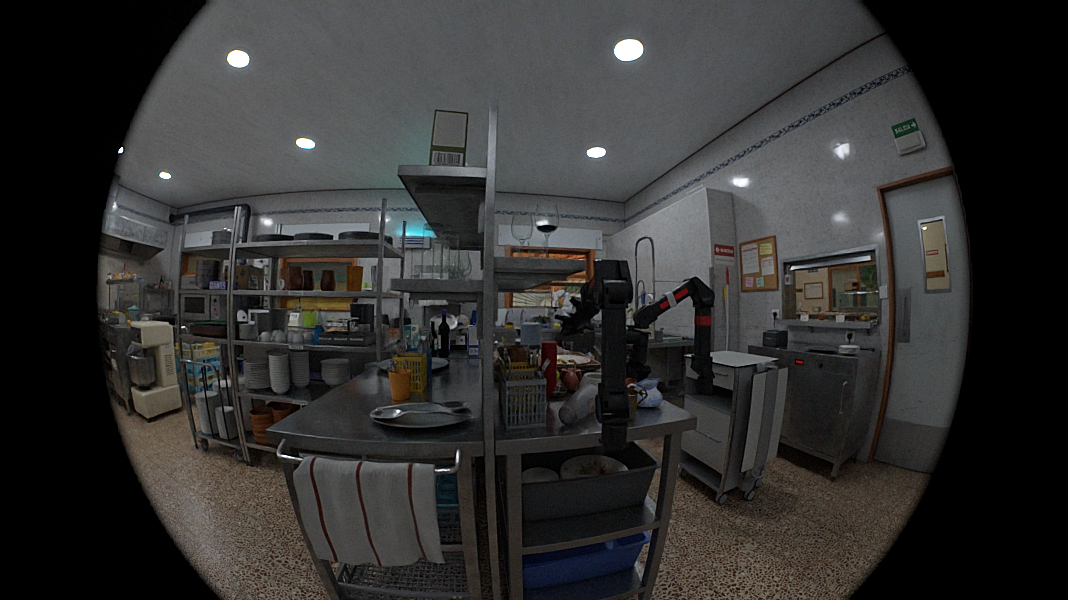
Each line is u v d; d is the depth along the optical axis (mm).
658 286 3715
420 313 4717
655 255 3784
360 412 792
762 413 1310
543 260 758
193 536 498
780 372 1351
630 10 1504
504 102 2637
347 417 742
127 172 1437
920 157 773
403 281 692
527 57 2039
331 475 536
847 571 443
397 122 2845
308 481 524
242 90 1701
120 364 947
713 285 2752
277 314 1837
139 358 1192
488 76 2257
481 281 727
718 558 955
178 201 3411
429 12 1514
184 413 1706
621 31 1711
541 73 2231
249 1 806
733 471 1386
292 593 600
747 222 2670
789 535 930
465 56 1998
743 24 1374
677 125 2866
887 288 1259
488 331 682
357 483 547
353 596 611
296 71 1763
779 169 2203
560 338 5135
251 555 685
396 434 673
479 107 2704
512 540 699
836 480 1195
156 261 3175
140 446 730
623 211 5451
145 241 2352
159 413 1341
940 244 1747
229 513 878
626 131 3092
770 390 1308
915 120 686
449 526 1138
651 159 3713
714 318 2741
